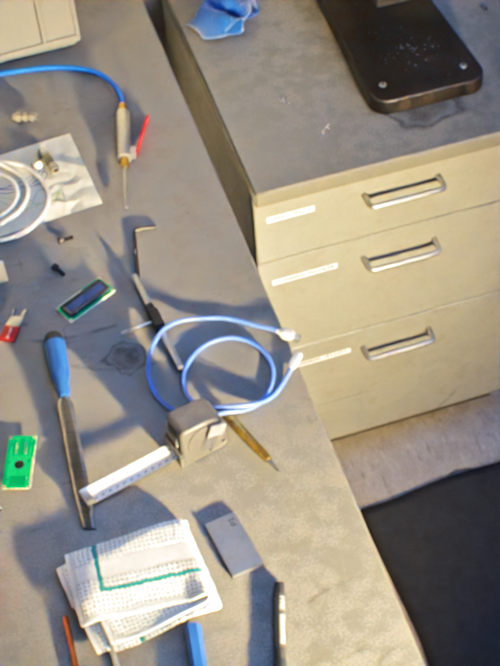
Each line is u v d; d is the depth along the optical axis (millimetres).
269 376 1796
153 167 2057
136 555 1613
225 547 1630
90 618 1565
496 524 2662
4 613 1597
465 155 2195
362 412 2649
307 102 2205
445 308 2482
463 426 2822
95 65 2217
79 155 2082
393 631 1554
